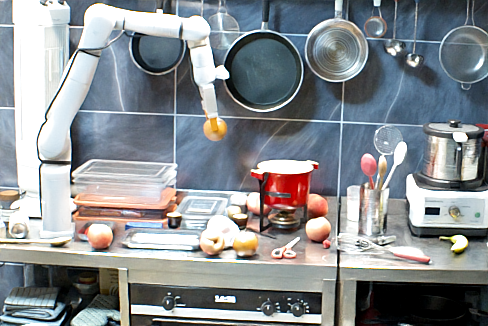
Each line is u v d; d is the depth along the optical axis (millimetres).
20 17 2704
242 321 2579
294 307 2555
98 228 2515
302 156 3078
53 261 2497
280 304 2575
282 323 2589
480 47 2984
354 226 2960
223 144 3050
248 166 3073
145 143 3030
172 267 2525
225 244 2621
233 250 2628
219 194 3068
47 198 2588
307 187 2821
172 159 3050
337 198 3100
